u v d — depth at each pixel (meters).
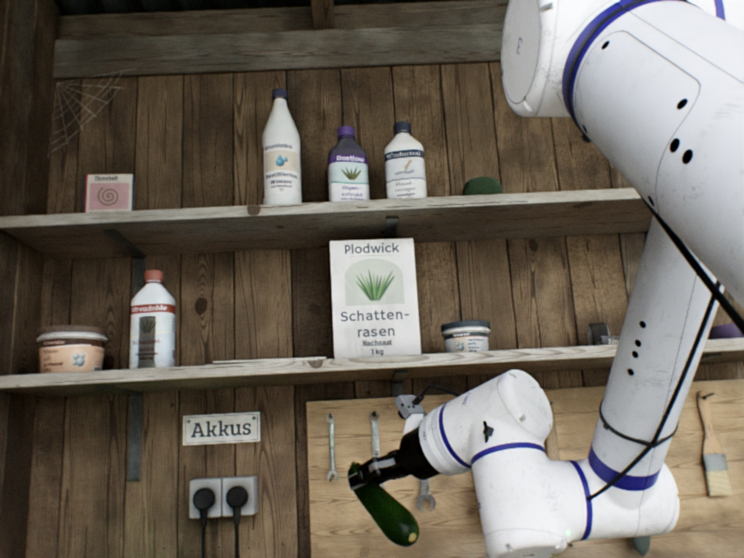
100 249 1.468
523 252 1.550
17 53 1.450
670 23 0.454
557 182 1.591
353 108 1.628
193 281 1.524
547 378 1.484
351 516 1.392
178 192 1.573
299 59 1.640
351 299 1.371
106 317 1.503
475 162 1.599
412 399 1.077
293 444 1.444
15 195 1.412
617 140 0.455
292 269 1.534
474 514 1.396
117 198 1.428
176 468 1.430
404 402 1.057
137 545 1.394
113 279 1.523
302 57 1.641
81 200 1.565
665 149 0.397
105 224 1.313
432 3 1.743
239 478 1.376
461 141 1.611
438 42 1.655
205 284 1.523
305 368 1.243
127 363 1.481
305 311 1.512
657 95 0.416
